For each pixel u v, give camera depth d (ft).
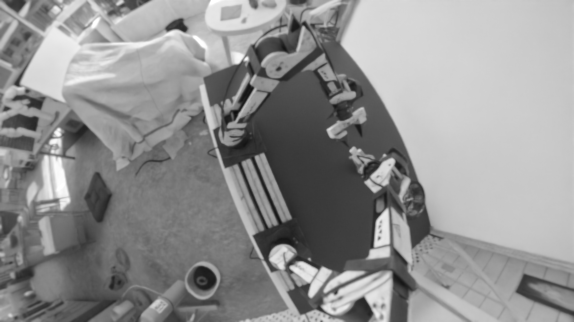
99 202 3.894
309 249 1.611
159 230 4.256
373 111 2.110
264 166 1.799
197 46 4.121
